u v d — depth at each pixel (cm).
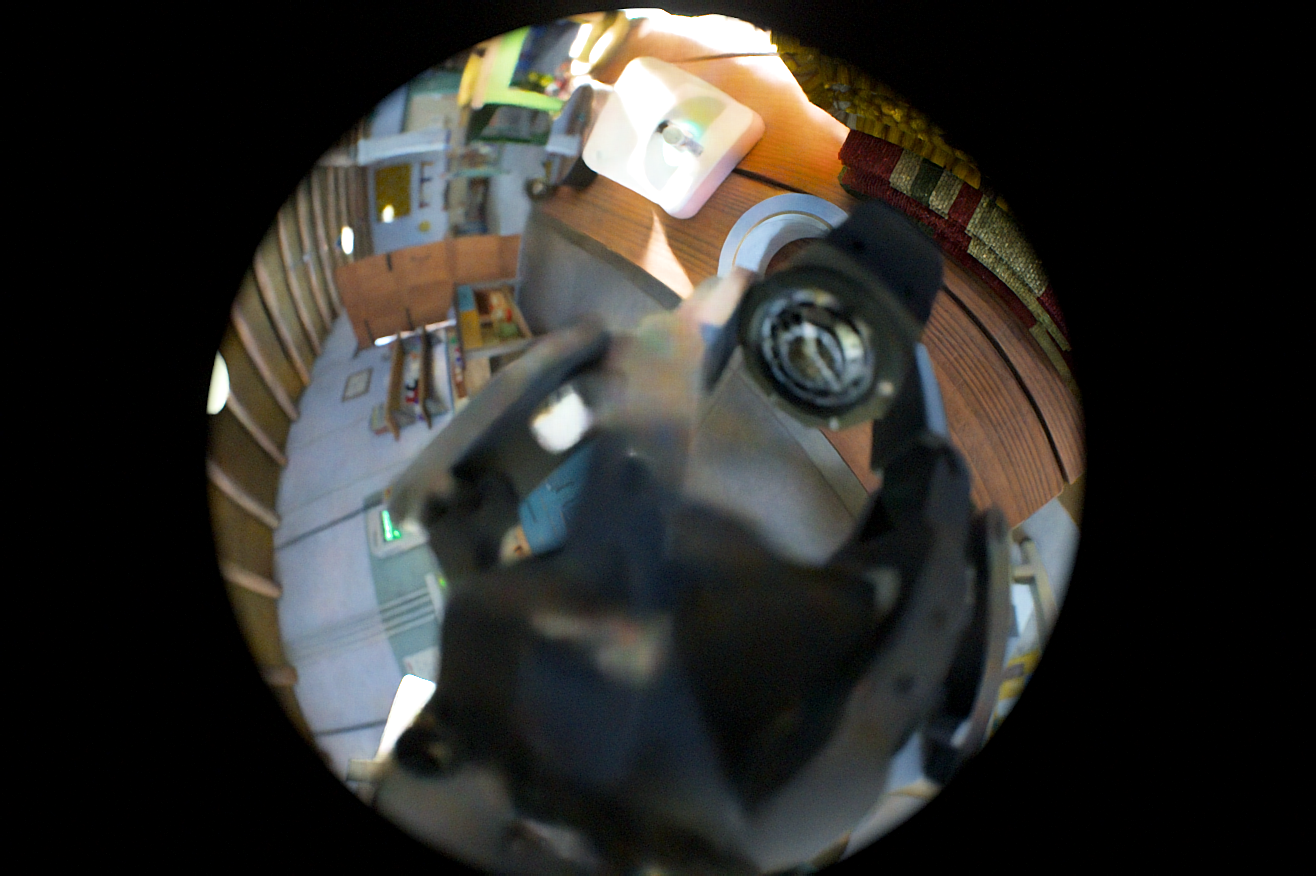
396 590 97.3
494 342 239.6
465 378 151.8
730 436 88.8
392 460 137.5
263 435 56.8
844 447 16.7
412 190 229.1
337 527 95.0
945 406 9.5
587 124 16.7
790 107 6.6
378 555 96.9
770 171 11.7
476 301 233.8
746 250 14.1
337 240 88.8
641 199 22.7
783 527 80.4
